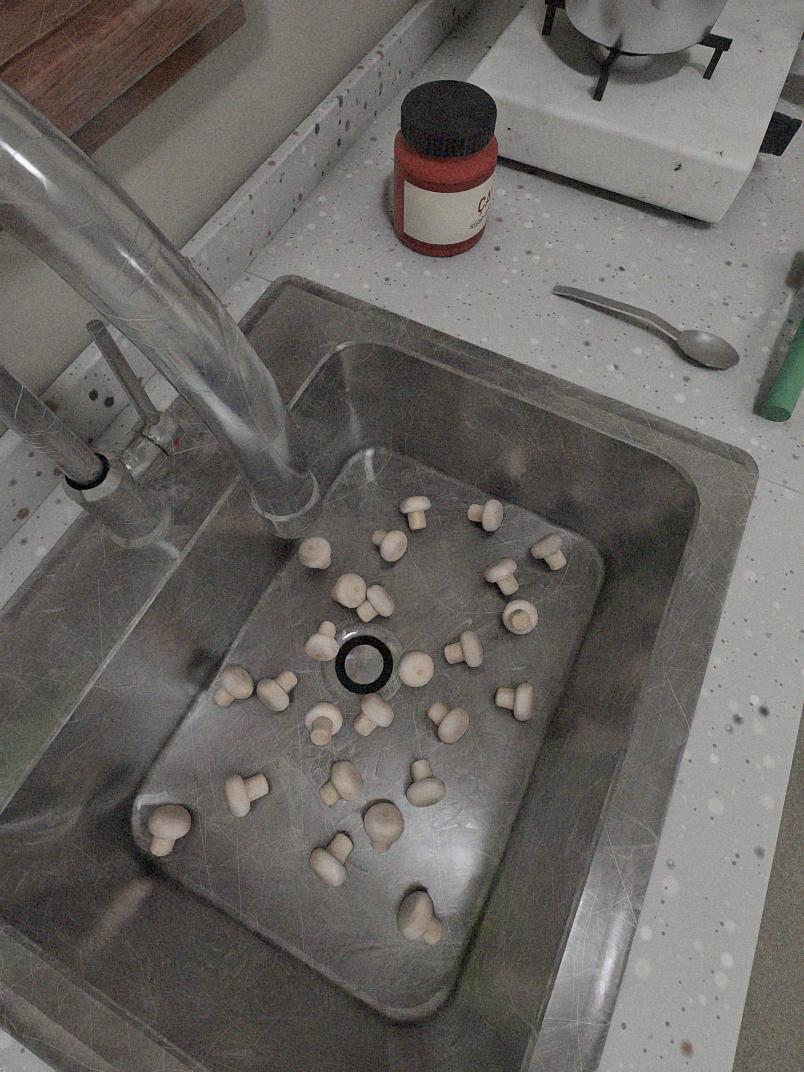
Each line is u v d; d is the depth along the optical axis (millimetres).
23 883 361
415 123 460
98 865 433
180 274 116
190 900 458
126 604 405
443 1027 417
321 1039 375
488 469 598
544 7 617
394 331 515
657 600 431
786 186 607
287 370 495
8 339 384
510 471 582
